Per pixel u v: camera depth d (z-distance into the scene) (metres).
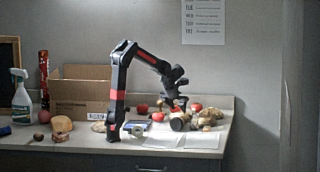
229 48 4.137
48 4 4.227
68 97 4.051
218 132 3.886
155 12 4.148
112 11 4.183
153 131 3.908
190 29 4.141
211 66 4.177
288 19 2.105
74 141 3.806
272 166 4.270
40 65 4.183
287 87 2.112
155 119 4.021
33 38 4.291
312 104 1.628
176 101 4.237
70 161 4.447
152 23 4.166
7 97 4.199
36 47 4.301
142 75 4.249
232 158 4.293
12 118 4.049
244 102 4.201
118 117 3.755
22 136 3.881
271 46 4.100
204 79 4.202
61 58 4.296
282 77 2.403
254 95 4.182
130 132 3.876
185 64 4.197
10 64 4.147
